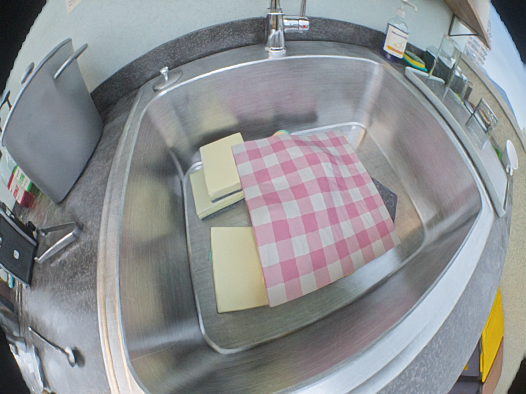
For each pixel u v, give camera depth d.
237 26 0.281
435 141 0.241
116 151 0.188
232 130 0.367
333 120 0.431
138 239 0.171
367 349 0.097
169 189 0.294
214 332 0.251
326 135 0.387
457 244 0.136
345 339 0.133
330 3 0.277
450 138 0.203
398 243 0.275
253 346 0.241
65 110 0.114
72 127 0.139
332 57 0.296
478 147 0.186
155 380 0.100
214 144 0.345
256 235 0.242
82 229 0.142
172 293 0.211
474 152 0.175
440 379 0.068
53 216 0.152
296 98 0.356
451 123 0.219
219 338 0.247
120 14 0.148
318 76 0.326
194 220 0.335
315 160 0.316
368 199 0.313
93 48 0.159
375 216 0.298
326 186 0.300
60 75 0.078
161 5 0.187
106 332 0.095
